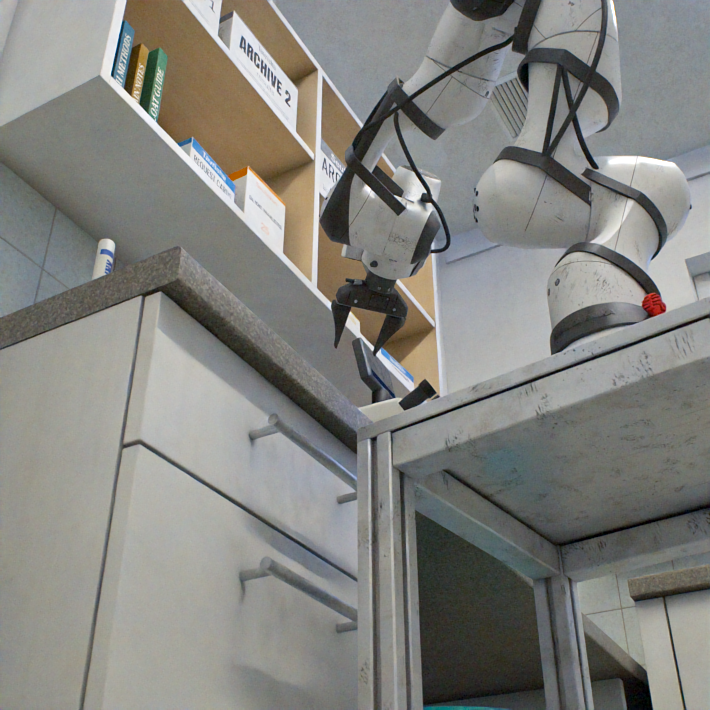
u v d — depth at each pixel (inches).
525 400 32.33
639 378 29.96
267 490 34.35
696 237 115.97
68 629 26.26
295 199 78.04
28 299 59.15
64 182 61.91
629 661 71.55
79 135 58.50
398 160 123.97
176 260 32.08
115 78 59.97
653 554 41.90
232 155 78.85
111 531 27.41
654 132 120.06
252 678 30.43
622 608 98.47
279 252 68.63
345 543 38.50
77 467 29.45
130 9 67.06
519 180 43.28
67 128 58.02
